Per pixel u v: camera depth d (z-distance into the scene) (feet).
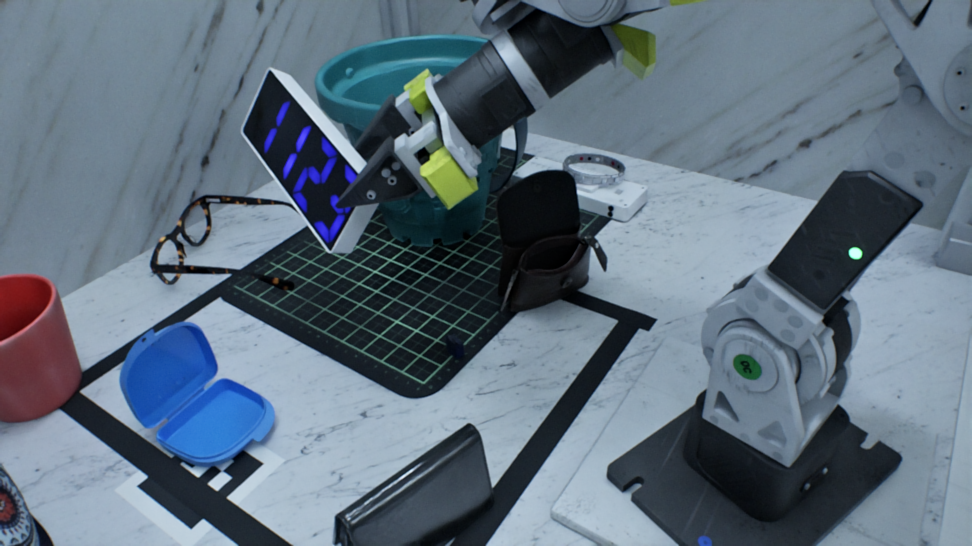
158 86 2.415
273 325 2.177
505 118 1.413
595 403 1.855
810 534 1.447
